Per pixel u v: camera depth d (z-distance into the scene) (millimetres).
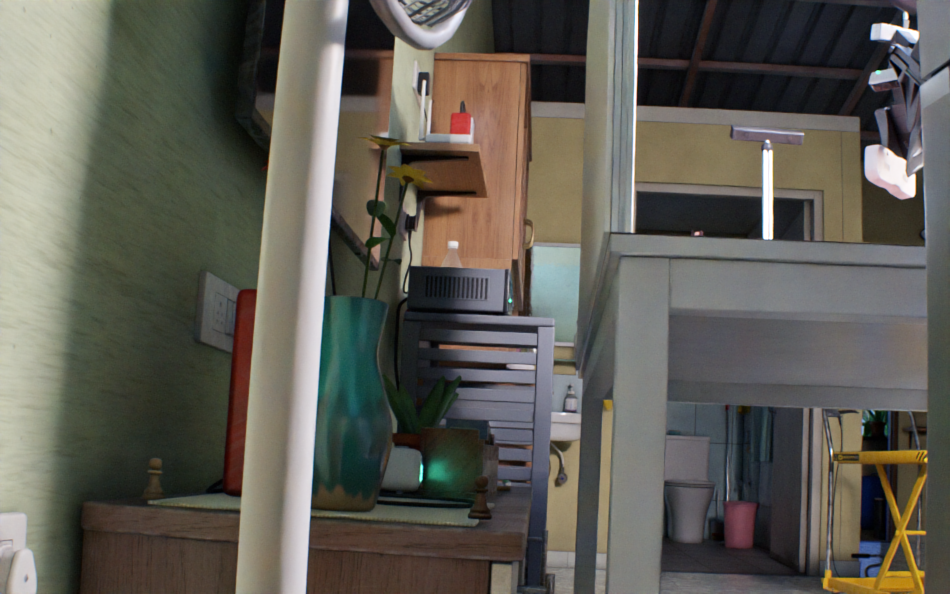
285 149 484
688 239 892
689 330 1379
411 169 1055
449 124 3422
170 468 1117
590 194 1470
